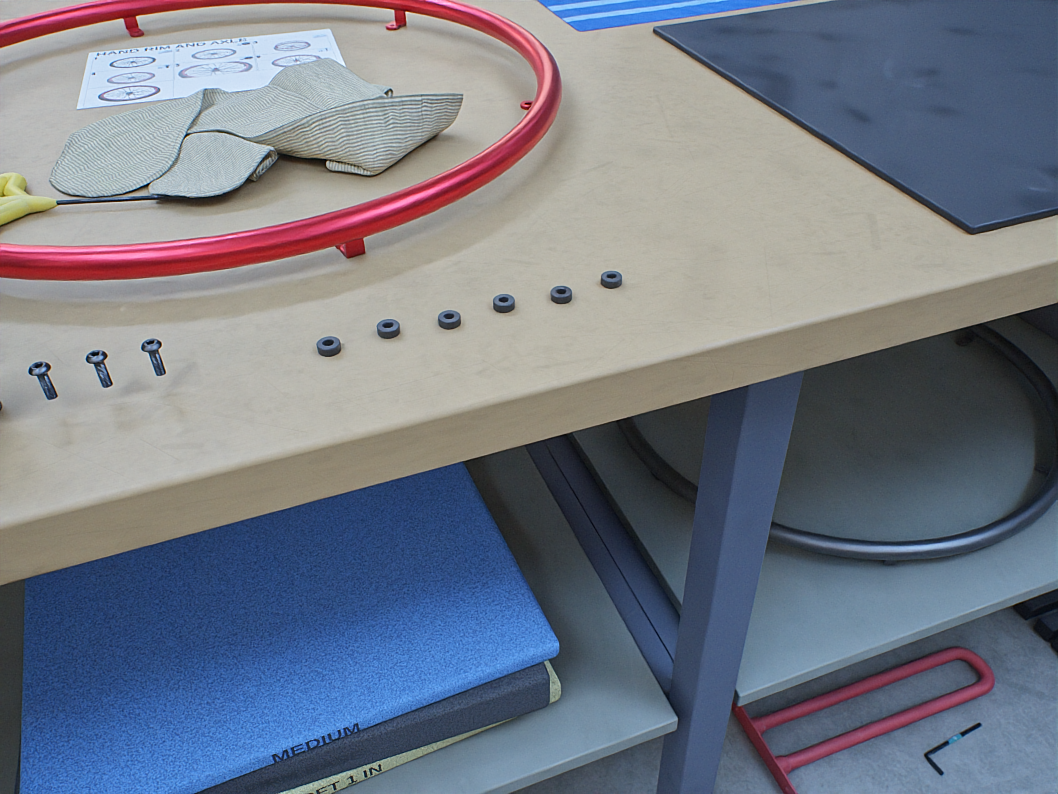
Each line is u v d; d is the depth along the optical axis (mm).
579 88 741
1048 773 1179
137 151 643
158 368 431
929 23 835
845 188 594
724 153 639
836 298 492
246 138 622
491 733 775
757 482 612
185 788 654
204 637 748
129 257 483
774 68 752
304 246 504
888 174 596
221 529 841
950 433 1064
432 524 842
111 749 672
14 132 685
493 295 500
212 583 792
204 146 627
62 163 633
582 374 443
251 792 694
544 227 559
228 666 726
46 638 750
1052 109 673
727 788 1168
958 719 1240
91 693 709
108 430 416
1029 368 1113
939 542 894
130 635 751
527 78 761
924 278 506
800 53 779
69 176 617
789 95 705
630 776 1182
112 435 413
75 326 482
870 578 899
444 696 716
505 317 483
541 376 442
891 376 1150
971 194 571
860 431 1069
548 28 863
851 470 1018
